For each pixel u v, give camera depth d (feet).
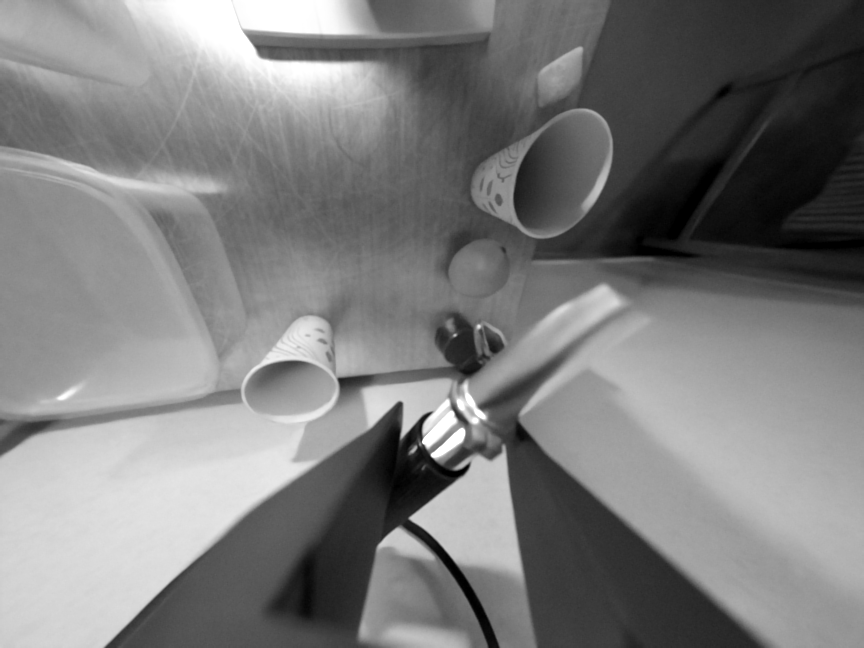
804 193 4.139
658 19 3.339
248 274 0.918
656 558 0.181
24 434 1.071
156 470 0.933
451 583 0.698
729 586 0.771
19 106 0.685
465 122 0.848
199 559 0.168
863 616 0.780
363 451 0.264
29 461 0.983
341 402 1.214
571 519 0.200
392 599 0.670
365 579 0.274
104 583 0.715
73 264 0.823
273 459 0.961
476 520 0.817
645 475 0.997
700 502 0.940
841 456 1.178
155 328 0.943
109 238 0.807
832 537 0.916
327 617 0.201
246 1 0.624
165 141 0.734
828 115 3.654
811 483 1.058
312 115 0.761
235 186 0.799
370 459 0.259
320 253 0.934
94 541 0.784
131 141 0.726
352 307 1.059
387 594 0.676
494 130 0.876
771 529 0.905
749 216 4.137
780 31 3.729
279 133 0.764
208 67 0.692
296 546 0.170
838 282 3.292
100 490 0.890
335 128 0.784
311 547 0.172
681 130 3.982
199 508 0.832
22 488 0.912
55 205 0.761
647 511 0.891
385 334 1.155
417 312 1.138
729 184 3.806
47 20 0.643
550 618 0.227
